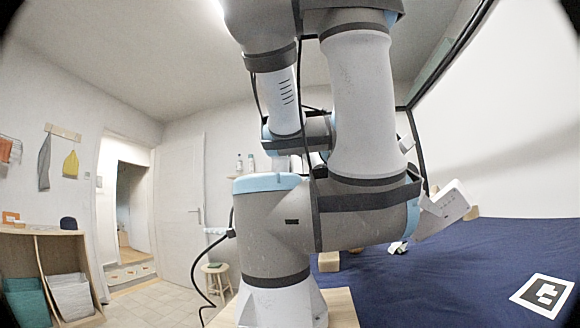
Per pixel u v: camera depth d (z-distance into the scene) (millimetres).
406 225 159
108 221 2022
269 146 289
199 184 1958
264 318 147
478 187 469
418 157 946
